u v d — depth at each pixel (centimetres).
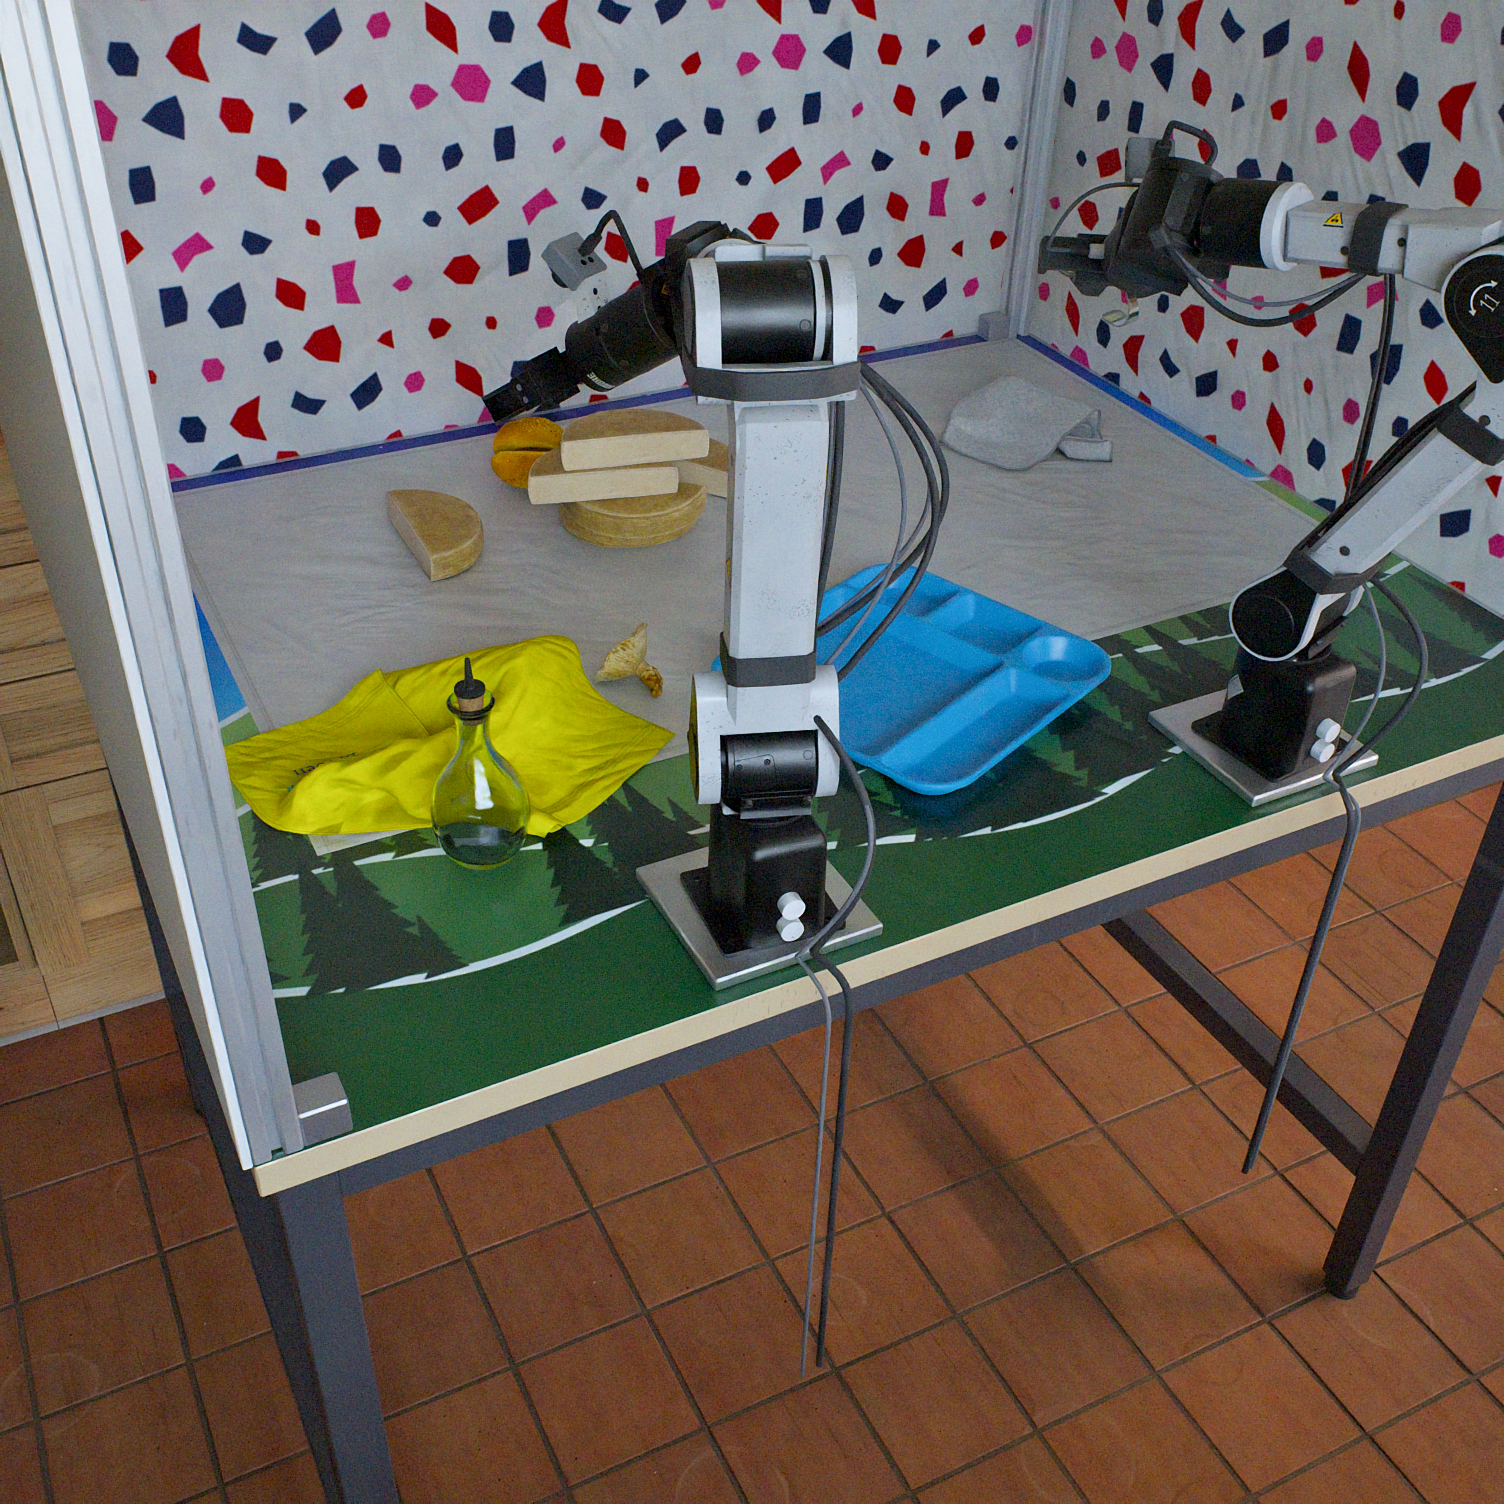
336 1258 103.9
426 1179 199.1
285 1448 170.4
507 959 109.5
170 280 154.0
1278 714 125.2
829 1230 119.9
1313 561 116.6
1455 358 146.3
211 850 82.5
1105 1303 187.1
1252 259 112.8
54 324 64.9
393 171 158.1
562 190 167.0
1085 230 187.3
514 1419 173.6
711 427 177.8
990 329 198.8
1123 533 160.3
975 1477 169.6
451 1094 99.7
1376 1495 169.1
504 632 142.8
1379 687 121.9
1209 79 164.3
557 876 116.5
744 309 89.8
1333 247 108.5
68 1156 200.7
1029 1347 182.2
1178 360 178.8
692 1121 207.5
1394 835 258.9
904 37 175.5
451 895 114.6
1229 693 128.9
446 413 174.4
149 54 142.9
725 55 167.3
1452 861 253.6
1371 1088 214.9
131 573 71.9
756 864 104.8
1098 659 138.6
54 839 195.0
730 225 178.0
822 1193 198.8
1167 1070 216.6
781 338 90.8
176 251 152.8
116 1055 214.3
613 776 125.8
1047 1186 200.5
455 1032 103.9
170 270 153.5
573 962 109.4
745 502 92.4
